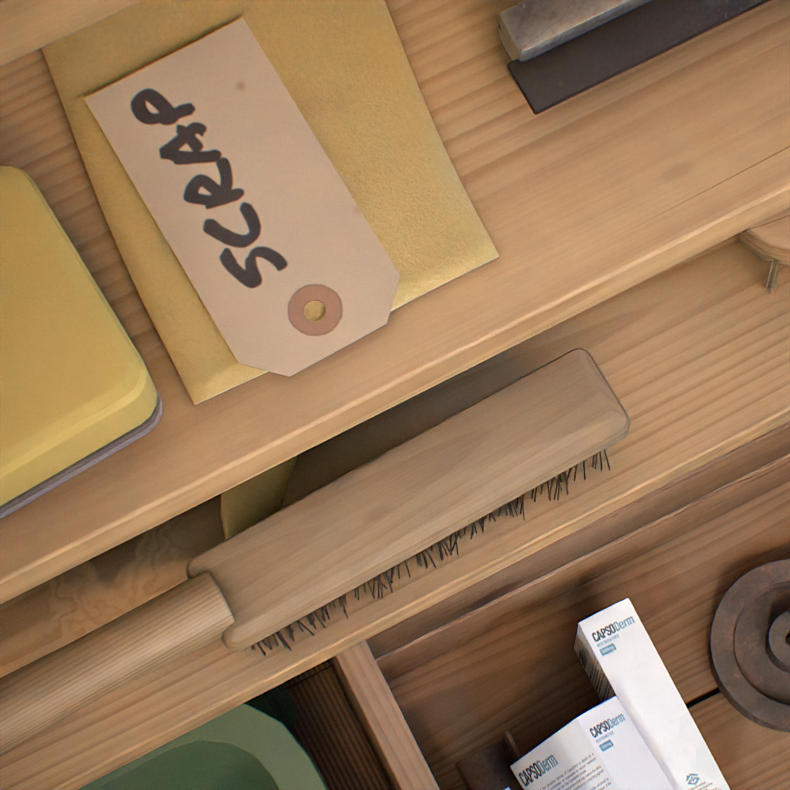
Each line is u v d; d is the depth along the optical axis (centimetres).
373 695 126.2
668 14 62.7
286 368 60.7
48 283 58.0
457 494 81.7
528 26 61.9
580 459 82.9
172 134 62.4
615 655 144.7
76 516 59.9
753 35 63.8
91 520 59.9
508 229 62.2
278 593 80.7
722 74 63.5
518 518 87.8
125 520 60.0
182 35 63.5
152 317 61.2
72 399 57.2
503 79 63.4
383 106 62.9
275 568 80.9
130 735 85.4
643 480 88.3
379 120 62.8
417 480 81.9
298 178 62.2
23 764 85.1
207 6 63.7
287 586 80.8
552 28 61.9
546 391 82.8
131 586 86.9
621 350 89.7
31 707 78.3
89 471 60.2
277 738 133.5
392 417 88.8
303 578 80.9
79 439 57.9
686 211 62.4
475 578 88.1
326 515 81.5
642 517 143.7
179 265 61.6
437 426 82.6
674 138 63.0
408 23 63.8
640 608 154.2
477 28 63.8
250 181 62.1
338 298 61.2
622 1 62.2
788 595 153.1
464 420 82.5
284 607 80.6
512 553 87.5
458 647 153.4
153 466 60.3
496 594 143.5
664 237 62.2
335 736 166.6
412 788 124.8
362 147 62.6
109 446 59.7
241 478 61.6
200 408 60.7
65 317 57.8
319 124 62.7
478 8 64.0
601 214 62.4
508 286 61.8
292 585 80.8
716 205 62.5
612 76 62.3
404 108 62.9
